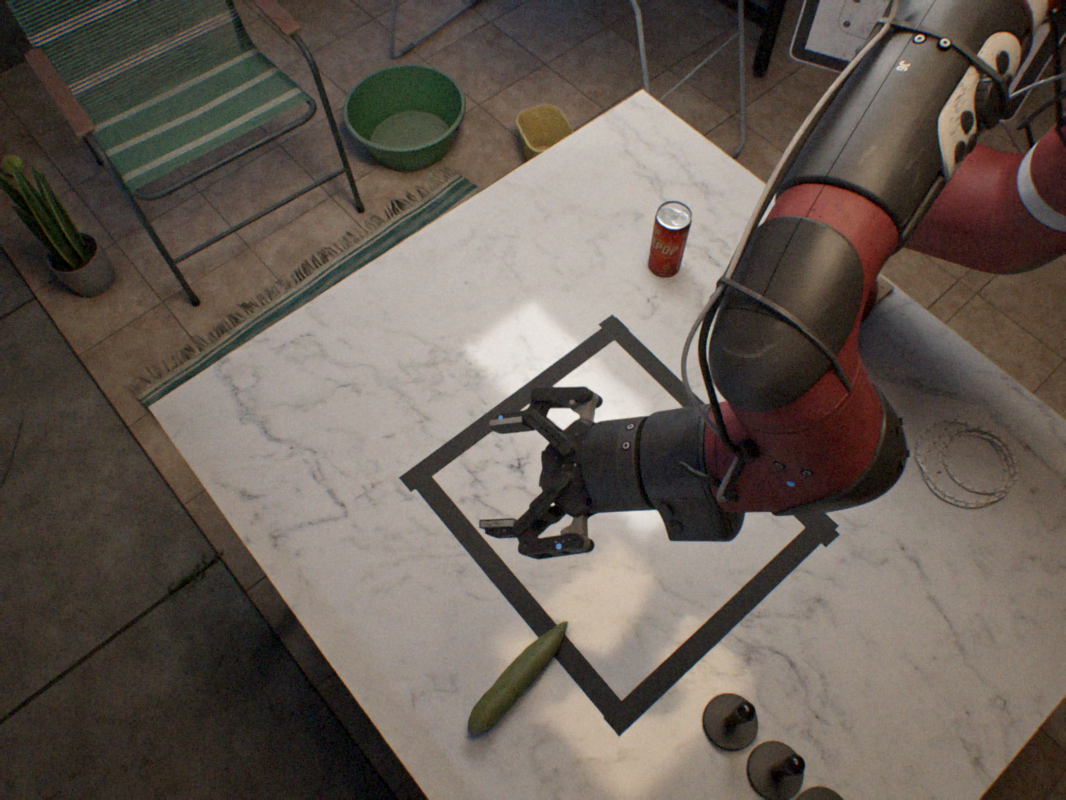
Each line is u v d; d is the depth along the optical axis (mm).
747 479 576
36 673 1913
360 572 1091
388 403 1208
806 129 508
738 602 1068
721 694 1006
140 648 1940
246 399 1213
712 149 1434
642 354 1242
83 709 1875
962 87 490
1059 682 1016
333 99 2779
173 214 2554
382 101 2685
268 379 1228
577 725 1001
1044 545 1098
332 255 2470
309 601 1074
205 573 2024
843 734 992
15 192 2121
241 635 1953
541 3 3000
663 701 1012
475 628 1056
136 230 2529
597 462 642
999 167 880
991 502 1124
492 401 1208
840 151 487
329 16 2979
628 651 1041
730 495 570
